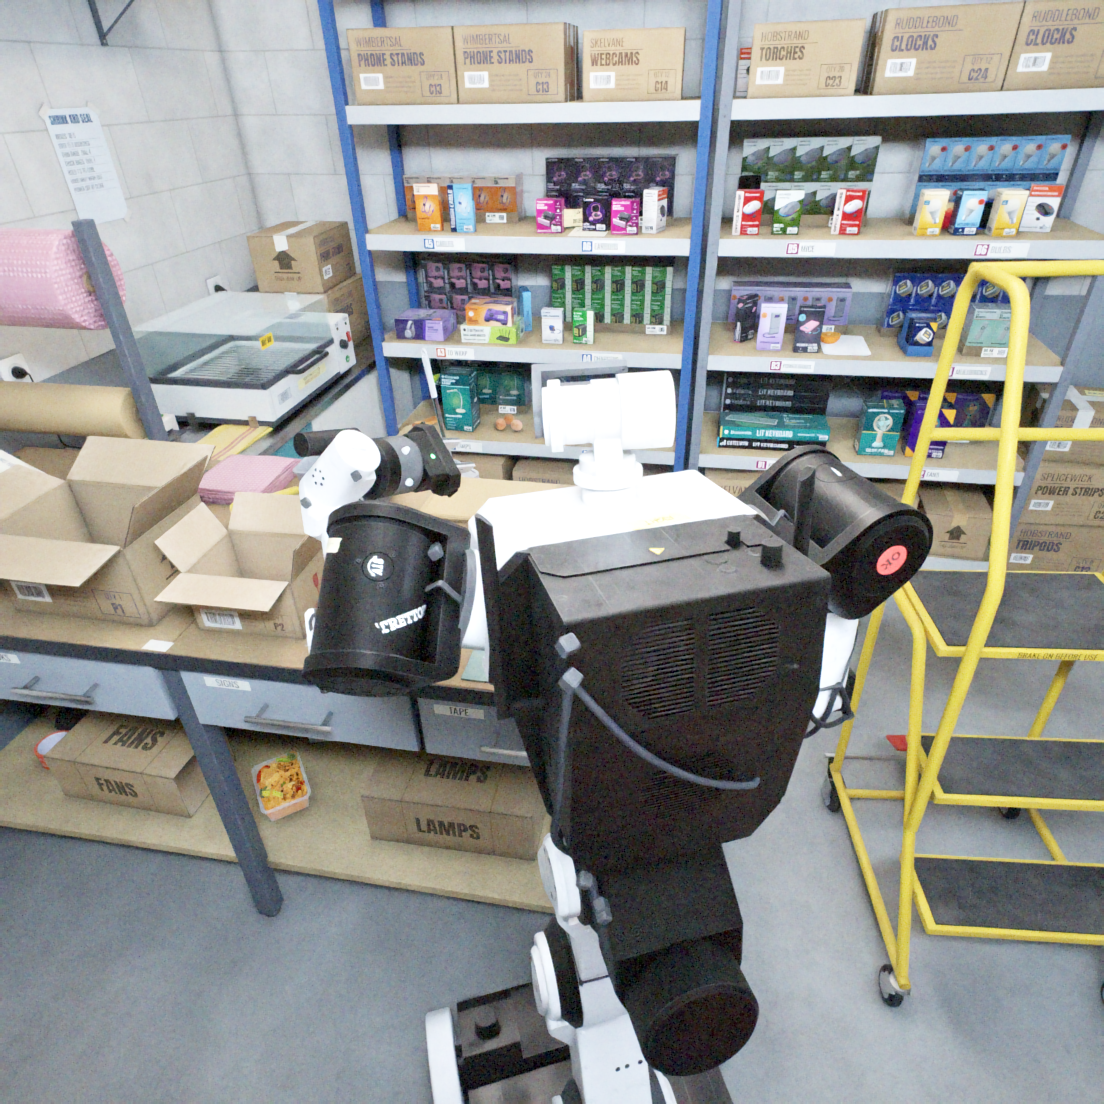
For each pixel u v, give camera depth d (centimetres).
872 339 272.3
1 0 195.6
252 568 148.9
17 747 205.8
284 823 182.6
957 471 266.7
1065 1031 158.0
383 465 104.8
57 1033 161.5
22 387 175.8
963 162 240.5
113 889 189.4
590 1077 112.5
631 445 64.6
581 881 64.4
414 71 232.6
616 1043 112.6
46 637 137.7
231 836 165.2
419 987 167.2
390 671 57.5
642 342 275.5
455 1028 160.0
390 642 58.5
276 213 307.6
